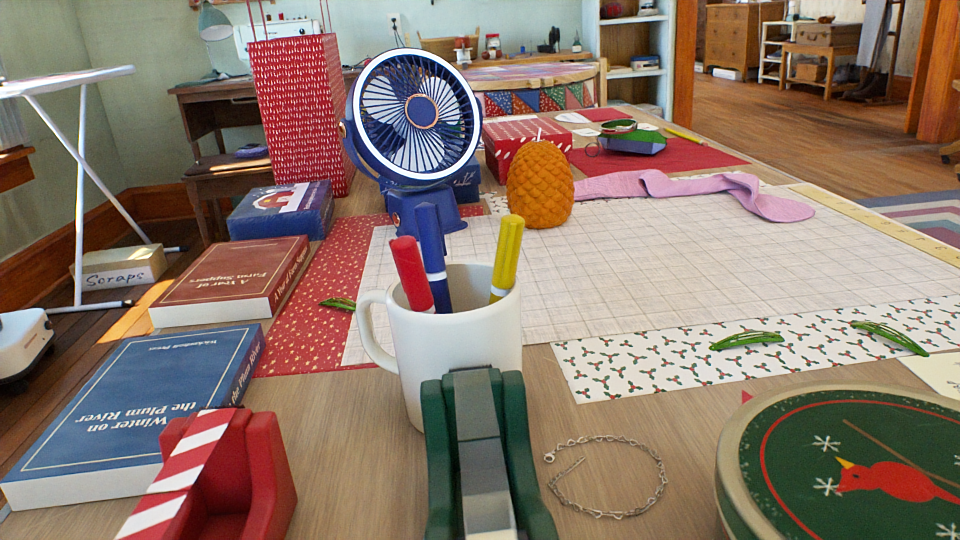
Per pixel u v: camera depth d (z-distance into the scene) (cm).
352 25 328.0
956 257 56.5
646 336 48.3
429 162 70.9
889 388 29.2
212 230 330.8
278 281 59.0
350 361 47.9
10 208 251.4
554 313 52.8
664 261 61.2
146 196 349.5
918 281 53.0
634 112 142.4
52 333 207.5
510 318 36.2
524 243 68.8
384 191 82.6
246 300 55.6
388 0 325.1
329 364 48.0
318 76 86.0
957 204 279.5
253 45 83.4
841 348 44.5
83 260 264.9
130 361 46.3
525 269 62.0
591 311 52.6
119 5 313.7
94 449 36.6
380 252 69.7
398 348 37.1
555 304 54.3
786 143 414.2
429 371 35.9
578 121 136.4
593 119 135.6
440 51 309.5
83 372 198.7
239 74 331.8
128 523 24.3
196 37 322.8
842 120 469.6
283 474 31.9
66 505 35.4
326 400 43.5
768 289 53.8
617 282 57.6
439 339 34.7
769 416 28.2
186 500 30.6
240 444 30.6
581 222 73.9
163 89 330.9
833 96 571.2
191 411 39.5
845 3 583.7
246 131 343.3
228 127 334.5
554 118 143.0
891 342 44.7
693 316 50.4
